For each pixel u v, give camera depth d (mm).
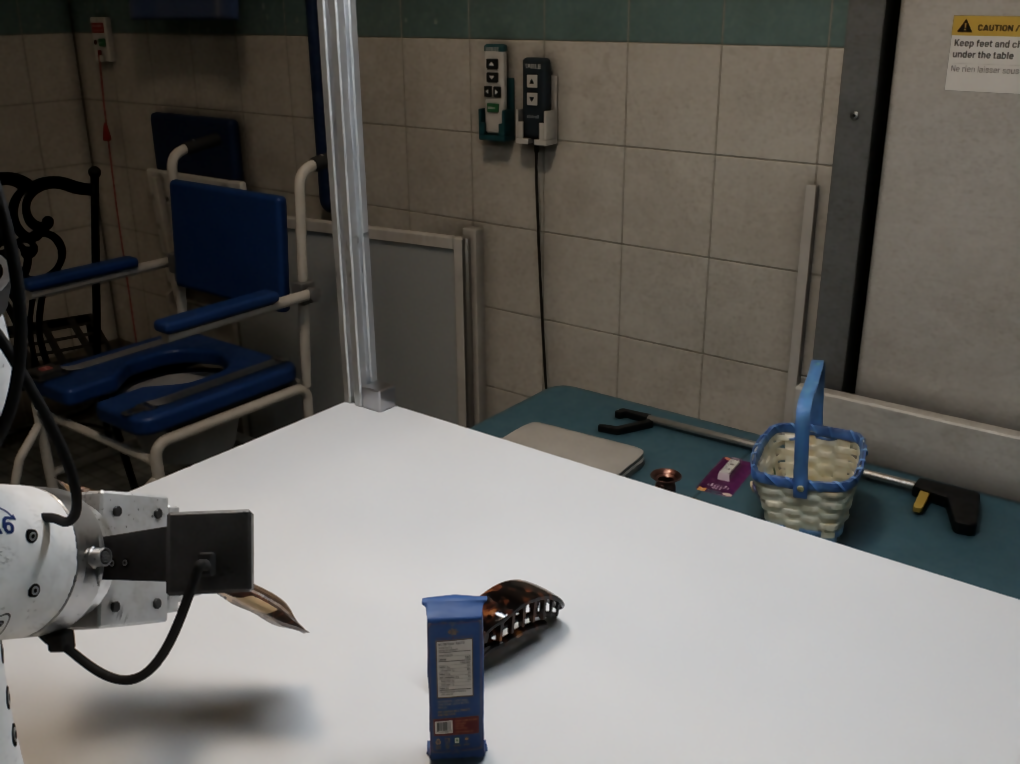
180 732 653
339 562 852
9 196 3051
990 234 1542
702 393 2079
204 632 757
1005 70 1463
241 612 782
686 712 669
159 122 2876
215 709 674
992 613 774
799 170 1817
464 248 2309
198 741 645
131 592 555
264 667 717
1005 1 1438
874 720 660
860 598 795
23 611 467
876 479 1625
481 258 2332
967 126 1517
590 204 2115
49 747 639
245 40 2626
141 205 3142
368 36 2361
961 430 1606
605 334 2188
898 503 1563
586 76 2031
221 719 665
